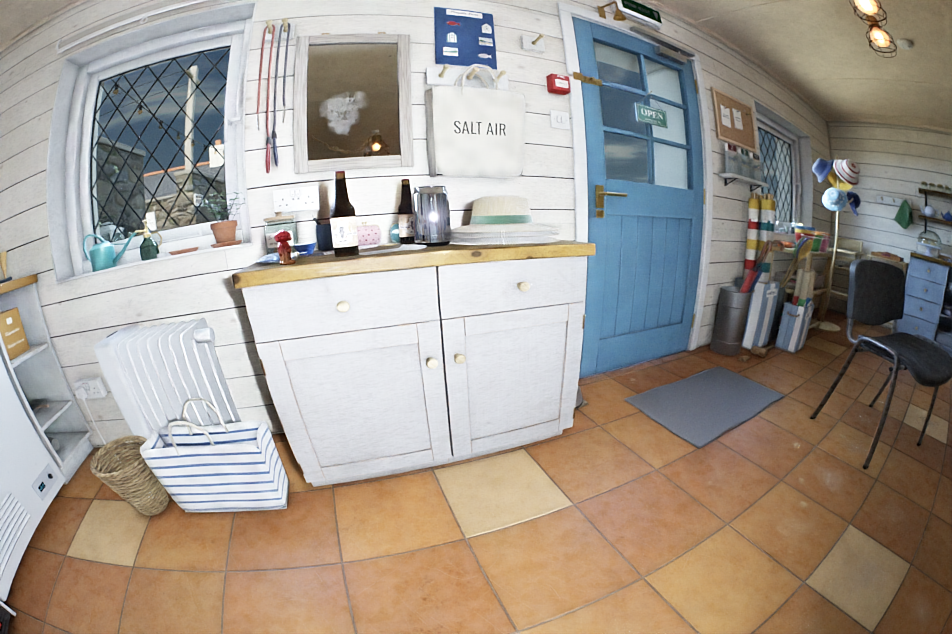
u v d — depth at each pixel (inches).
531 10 41.25
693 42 52.03
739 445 41.71
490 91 40.90
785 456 36.66
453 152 43.35
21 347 26.64
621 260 63.04
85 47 18.86
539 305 39.10
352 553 29.80
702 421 49.14
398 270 32.83
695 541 27.47
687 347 78.08
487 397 41.18
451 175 44.55
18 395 23.07
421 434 39.91
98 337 36.52
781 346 73.03
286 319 30.71
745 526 27.34
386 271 32.49
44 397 32.89
